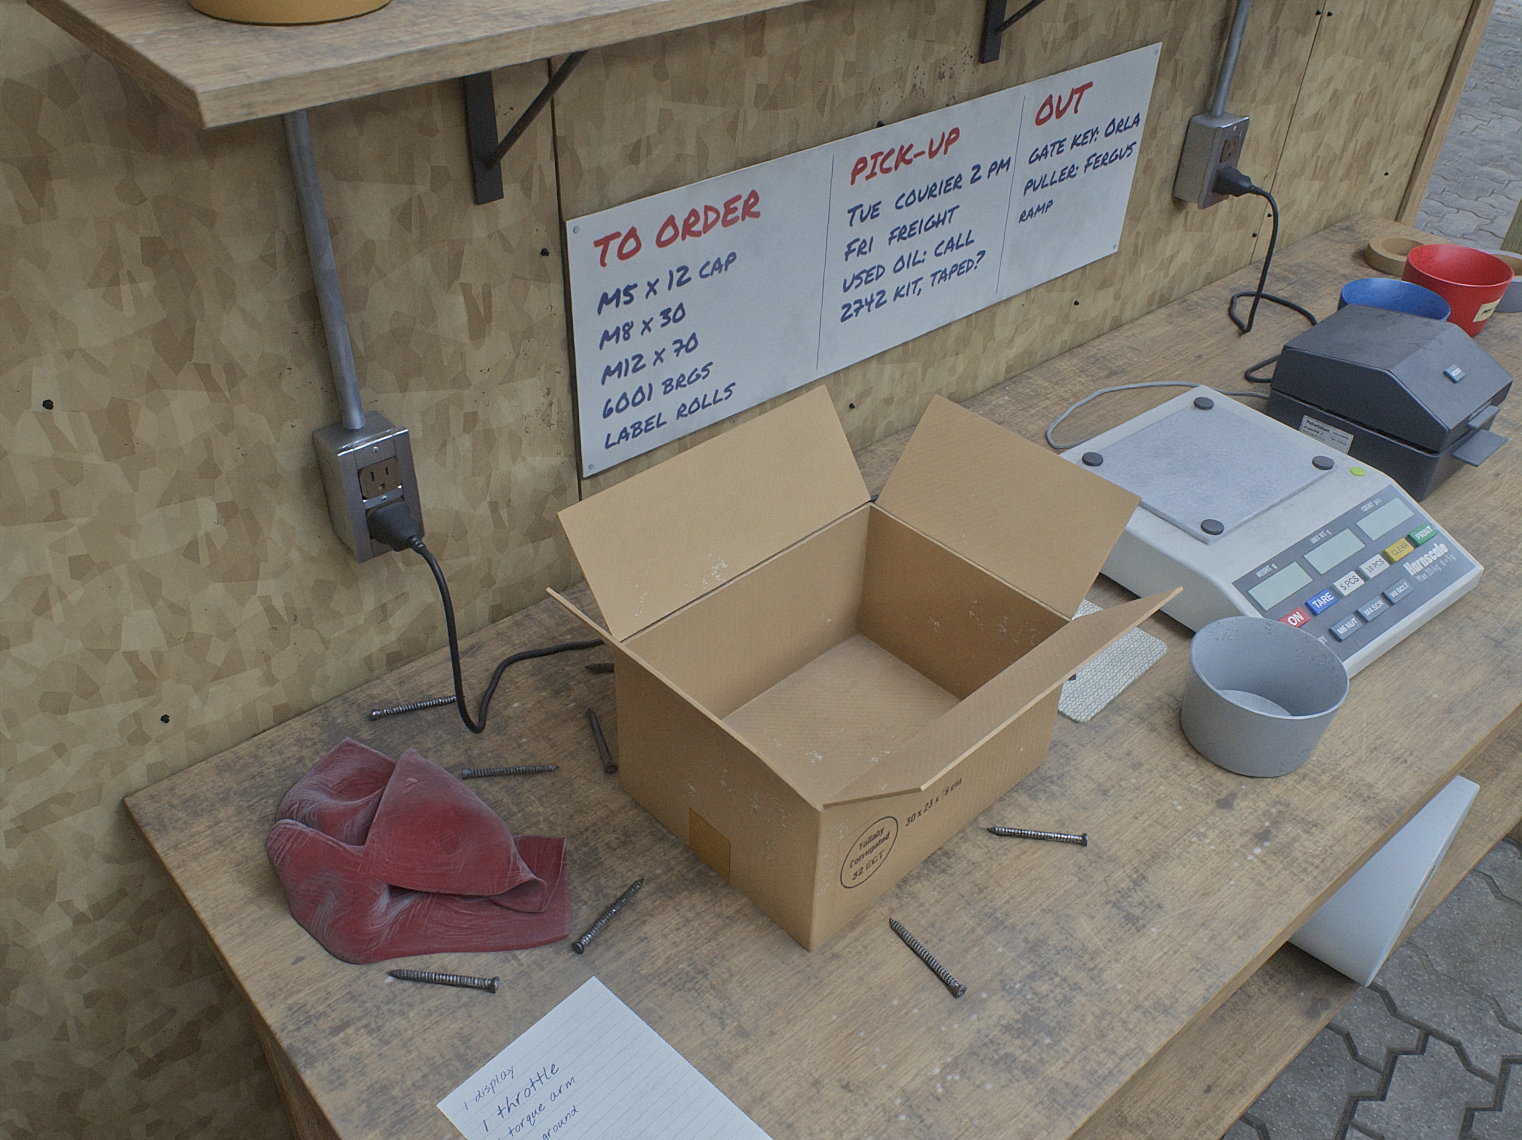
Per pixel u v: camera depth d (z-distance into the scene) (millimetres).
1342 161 2042
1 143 818
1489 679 1272
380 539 1074
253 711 1159
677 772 1037
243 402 1007
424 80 669
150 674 1071
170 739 1115
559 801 1113
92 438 944
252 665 1134
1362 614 1262
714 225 1226
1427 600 1301
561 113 1069
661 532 1059
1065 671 904
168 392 964
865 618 1269
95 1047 1231
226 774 1127
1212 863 1083
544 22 699
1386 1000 2021
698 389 1320
